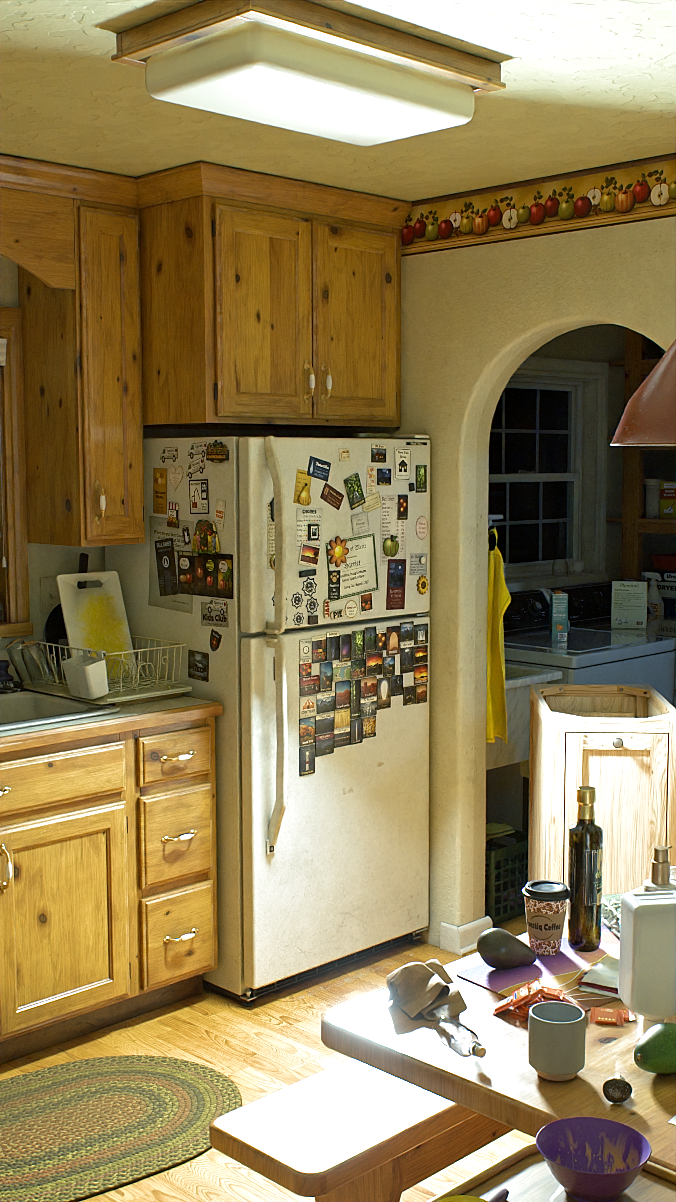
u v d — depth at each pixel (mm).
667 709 4118
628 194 3803
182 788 3921
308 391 4147
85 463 3964
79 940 3701
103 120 3310
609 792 3965
